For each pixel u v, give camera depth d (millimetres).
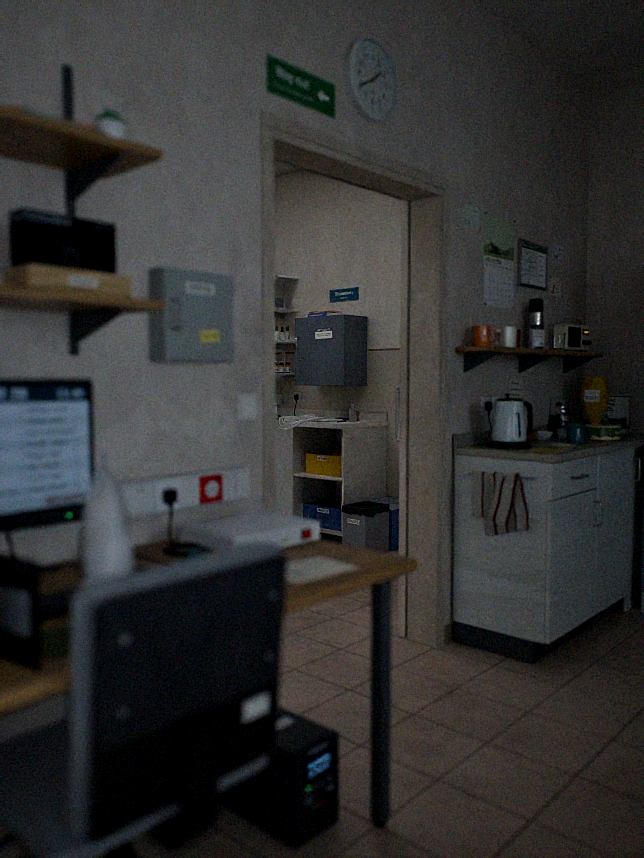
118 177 1942
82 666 1097
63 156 1705
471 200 3283
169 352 2002
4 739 1688
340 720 2541
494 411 3510
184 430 2144
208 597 1215
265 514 2154
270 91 2335
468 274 3293
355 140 2662
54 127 1522
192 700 1221
